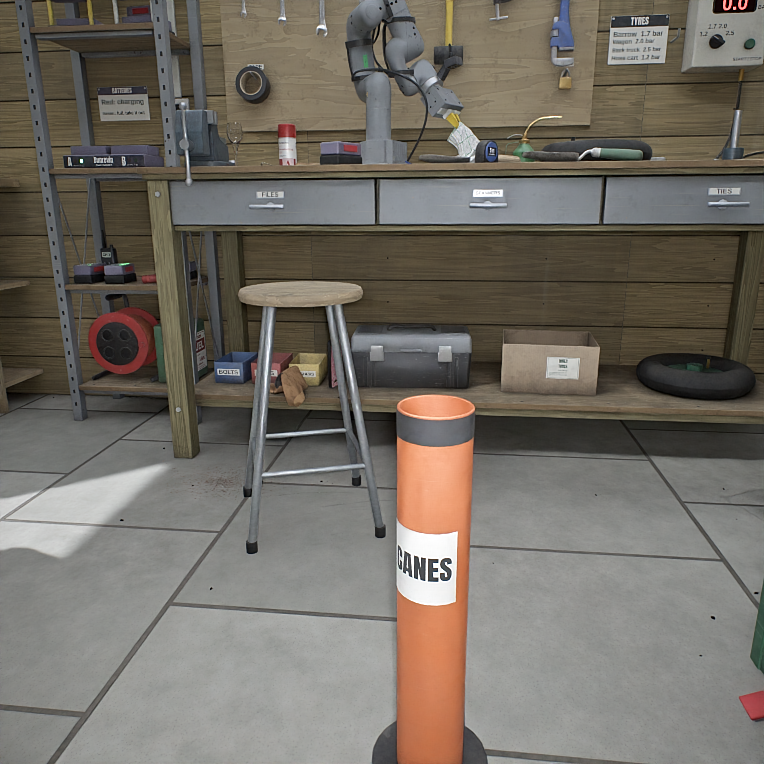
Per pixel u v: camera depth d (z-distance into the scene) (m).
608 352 2.457
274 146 2.402
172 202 1.864
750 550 1.503
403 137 2.339
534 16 2.168
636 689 1.074
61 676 1.111
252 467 1.764
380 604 1.307
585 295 2.411
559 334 2.251
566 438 2.231
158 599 1.327
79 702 1.052
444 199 1.771
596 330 2.441
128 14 2.160
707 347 2.409
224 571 1.428
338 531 1.601
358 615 1.272
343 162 1.815
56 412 2.544
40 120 2.157
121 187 2.513
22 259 2.641
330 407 2.047
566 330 2.454
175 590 1.358
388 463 2.023
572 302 2.424
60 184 2.539
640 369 2.122
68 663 1.142
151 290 2.274
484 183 1.748
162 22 2.029
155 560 1.474
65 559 1.480
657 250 2.338
